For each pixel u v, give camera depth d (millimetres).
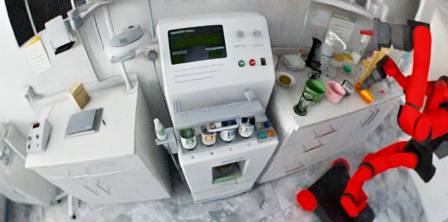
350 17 891
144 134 865
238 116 615
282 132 831
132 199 1095
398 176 1353
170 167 1478
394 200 1166
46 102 734
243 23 634
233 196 1343
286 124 783
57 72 663
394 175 1371
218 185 1001
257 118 837
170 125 1279
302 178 1446
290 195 1346
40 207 952
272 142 757
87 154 592
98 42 664
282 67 955
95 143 630
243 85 679
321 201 1140
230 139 720
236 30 633
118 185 862
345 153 1609
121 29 666
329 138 1019
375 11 720
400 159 573
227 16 629
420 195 1077
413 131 285
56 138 616
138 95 869
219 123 809
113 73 822
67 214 1020
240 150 727
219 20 612
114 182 822
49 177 631
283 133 822
